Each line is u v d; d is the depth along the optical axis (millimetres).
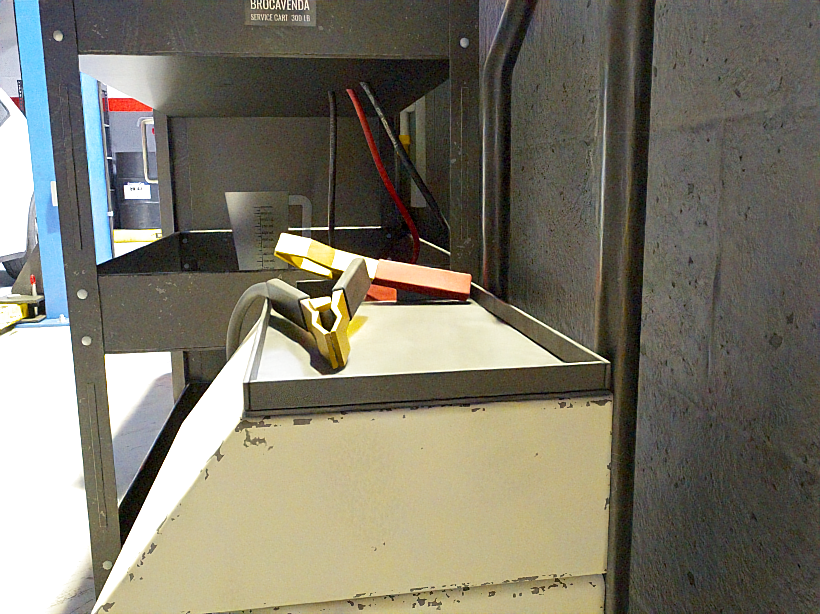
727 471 480
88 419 791
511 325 468
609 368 324
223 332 801
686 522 535
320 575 317
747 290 451
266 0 749
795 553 415
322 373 359
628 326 335
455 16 780
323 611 321
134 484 997
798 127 399
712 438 496
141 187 8070
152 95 1074
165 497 350
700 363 508
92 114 3438
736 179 458
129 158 8007
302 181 1563
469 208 818
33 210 4715
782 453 423
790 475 417
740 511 467
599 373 324
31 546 1307
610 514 352
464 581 328
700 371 508
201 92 1046
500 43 523
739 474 467
